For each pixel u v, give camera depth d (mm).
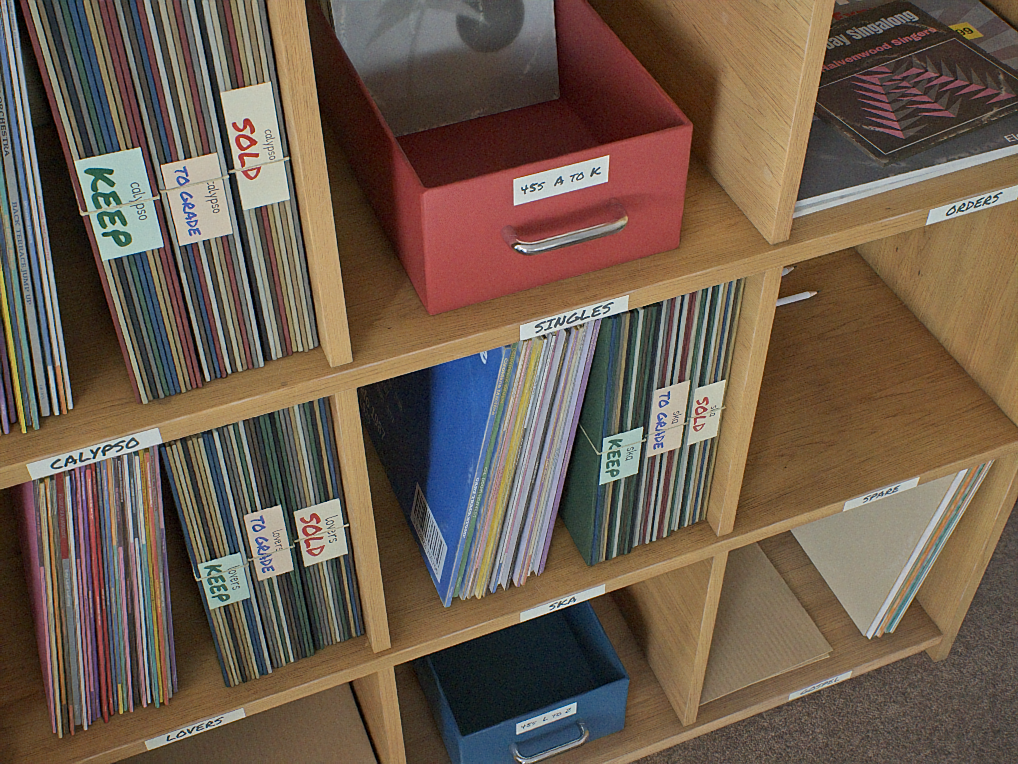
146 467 907
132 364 832
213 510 956
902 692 1583
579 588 1188
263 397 867
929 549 1457
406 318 916
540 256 917
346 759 1389
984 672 1601
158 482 934
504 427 1033
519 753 1397
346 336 868
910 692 1583
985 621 1653
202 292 823
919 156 1024
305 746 1400
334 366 883
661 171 905
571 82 1069
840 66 1107
